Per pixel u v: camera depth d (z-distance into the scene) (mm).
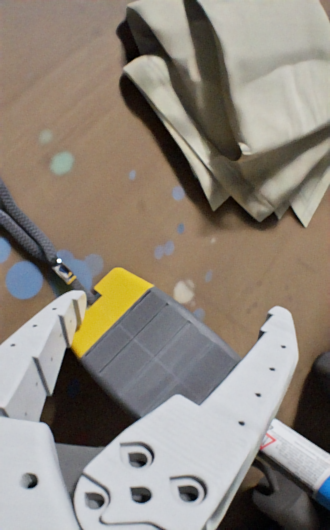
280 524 217
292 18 139
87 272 140
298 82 151
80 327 123
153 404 97
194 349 101
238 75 132
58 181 127
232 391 78
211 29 121
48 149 123
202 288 170
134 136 138
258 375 82
